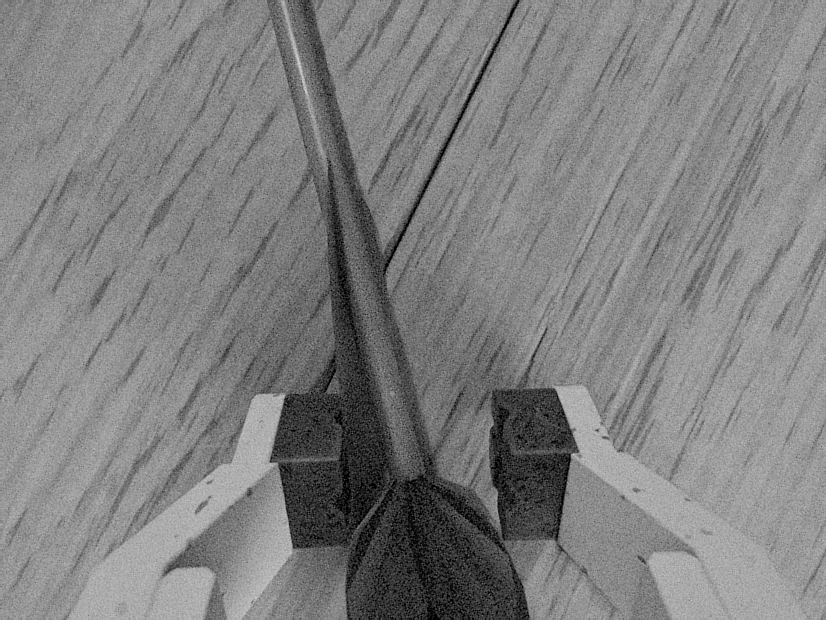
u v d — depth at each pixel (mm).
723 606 61
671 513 72
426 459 108
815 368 108
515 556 108
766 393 108
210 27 110
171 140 109
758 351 108
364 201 109
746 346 108
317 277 109
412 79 109
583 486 81
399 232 110
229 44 110
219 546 74
